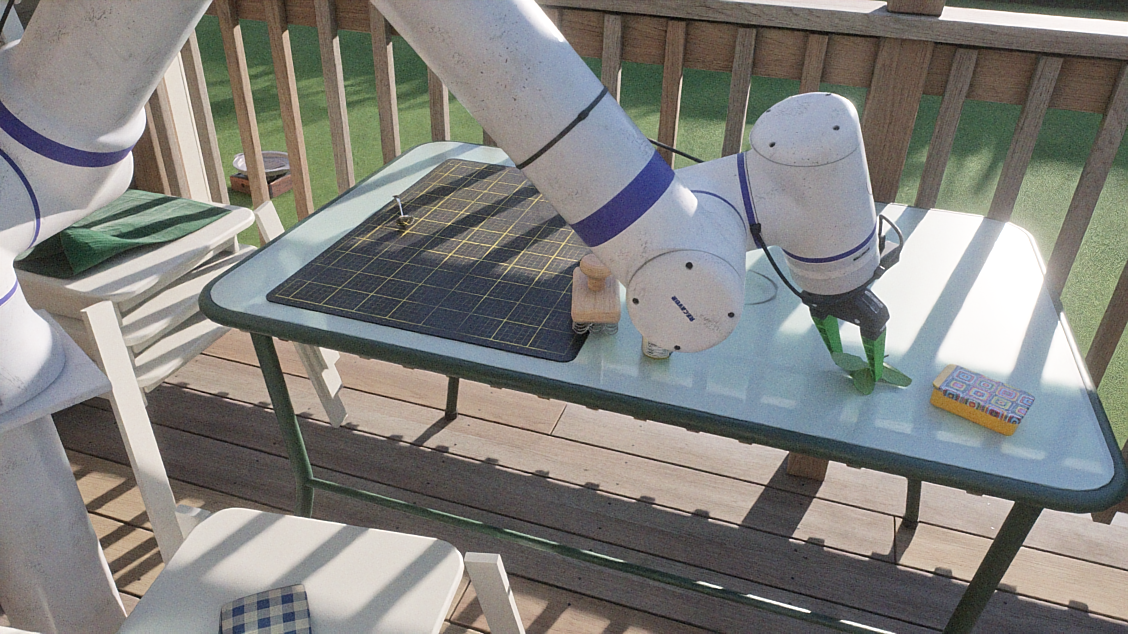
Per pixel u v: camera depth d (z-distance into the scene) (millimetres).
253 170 1953
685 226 669
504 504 1787
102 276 1400
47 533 1014
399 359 1017
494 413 2063
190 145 2250
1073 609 1592
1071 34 1285
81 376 952
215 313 1086
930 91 1433
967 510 1818
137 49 833
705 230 680
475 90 629
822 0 1451
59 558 1039
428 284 1161
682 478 1878
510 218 1365
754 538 1725
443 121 1731
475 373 991
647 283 671
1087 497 830
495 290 1152
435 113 1727
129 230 1515
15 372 891
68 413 2008
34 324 933
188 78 1881
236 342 2303
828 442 891
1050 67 1336
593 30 1565
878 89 1435
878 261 848
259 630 994
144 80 875
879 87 1433
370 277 1173
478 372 990
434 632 1013
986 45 1330
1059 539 1751
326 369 1915
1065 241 1460
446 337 1044
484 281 1174
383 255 1234
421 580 1080
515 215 1376
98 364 1338
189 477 1828
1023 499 840
